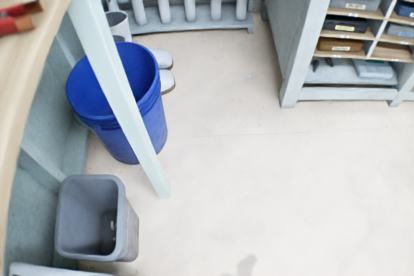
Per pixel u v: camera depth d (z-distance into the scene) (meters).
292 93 1.163
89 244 0.908
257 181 1.111
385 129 1.205
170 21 1.425
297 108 1.258
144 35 1.481
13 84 0.204
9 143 0.184
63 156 1.122
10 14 0.232
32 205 0.853
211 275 0.954
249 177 1.119
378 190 1.076
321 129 1.209
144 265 0.970
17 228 0.745
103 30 0.412
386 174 1.106
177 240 1.013
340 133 1.199
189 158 1.159
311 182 1.104
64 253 0.702
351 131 1.203
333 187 1.091
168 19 1.405
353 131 1.203
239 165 1.143
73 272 0.506
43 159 0.810
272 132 1.207
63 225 0.760
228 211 1.061
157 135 1.068
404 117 1.234
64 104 1.144
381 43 1.048
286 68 1.114
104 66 0.466
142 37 1.474
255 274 0.952
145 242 1.009
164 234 1.024
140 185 1.110
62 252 0.703
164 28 1.404
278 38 1.199
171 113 1.254
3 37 0.234
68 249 0.753
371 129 1.207
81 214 0.884
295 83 1.108
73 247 0.794
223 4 1.483
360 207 1.048
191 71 1.358
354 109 1.255
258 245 1.000
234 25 1.407
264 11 1.459
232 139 1.194
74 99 0.915
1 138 0.181
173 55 1.407
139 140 0.690
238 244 1.004
